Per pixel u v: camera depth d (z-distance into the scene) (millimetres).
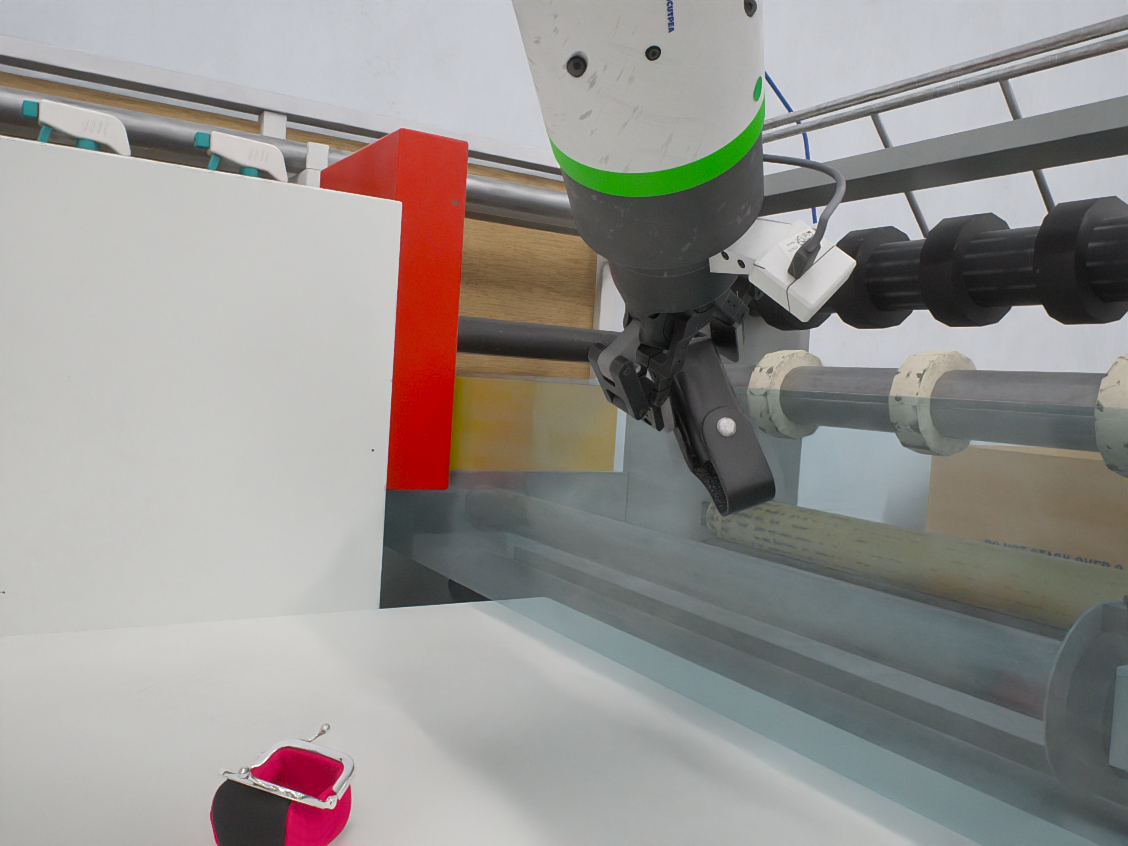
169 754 584
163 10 2034
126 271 834
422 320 1004
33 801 512
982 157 1029
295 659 790
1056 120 947
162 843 476
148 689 696
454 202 1014
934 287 1230
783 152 2988
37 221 796
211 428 880
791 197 1296
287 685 724
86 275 818
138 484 851
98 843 473
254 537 907
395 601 1310
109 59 1889
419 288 1000
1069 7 3720
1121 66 3934
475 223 2373
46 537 815
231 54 2112
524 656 840
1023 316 3698
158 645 804
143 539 856
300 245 912
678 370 566
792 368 1289
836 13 3068
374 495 968
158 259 847
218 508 888
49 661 745
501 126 2470
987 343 3592
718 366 615
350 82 2255
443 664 802
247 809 456
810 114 1295
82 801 516
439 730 652
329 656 804
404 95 2327
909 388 1077
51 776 544
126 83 1927
